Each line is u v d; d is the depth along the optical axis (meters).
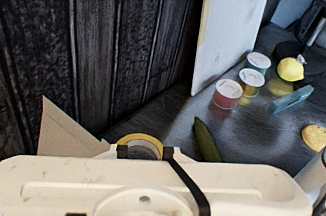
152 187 0.160
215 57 0.745
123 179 0.192
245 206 0.155
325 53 0.984
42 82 0.442
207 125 0.696
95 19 0.446
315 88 0.852
